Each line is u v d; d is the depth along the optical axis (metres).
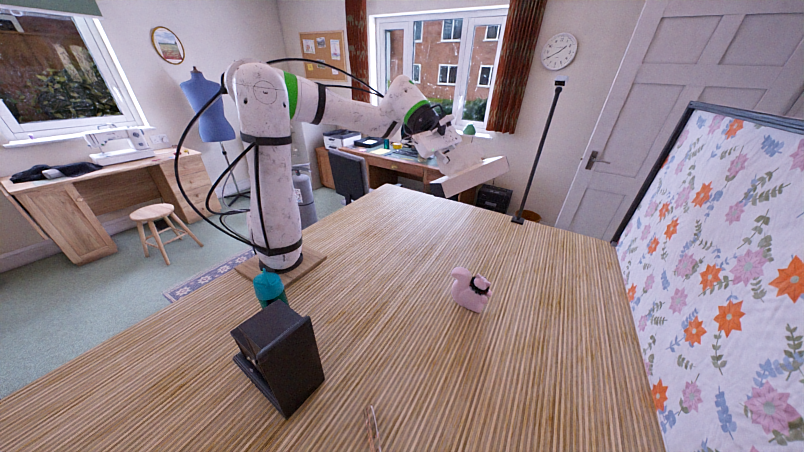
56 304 1.832
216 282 0.870
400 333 0.724
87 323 1.708
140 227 2.182
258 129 0.532
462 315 0.786
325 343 0.690
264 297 0.645
